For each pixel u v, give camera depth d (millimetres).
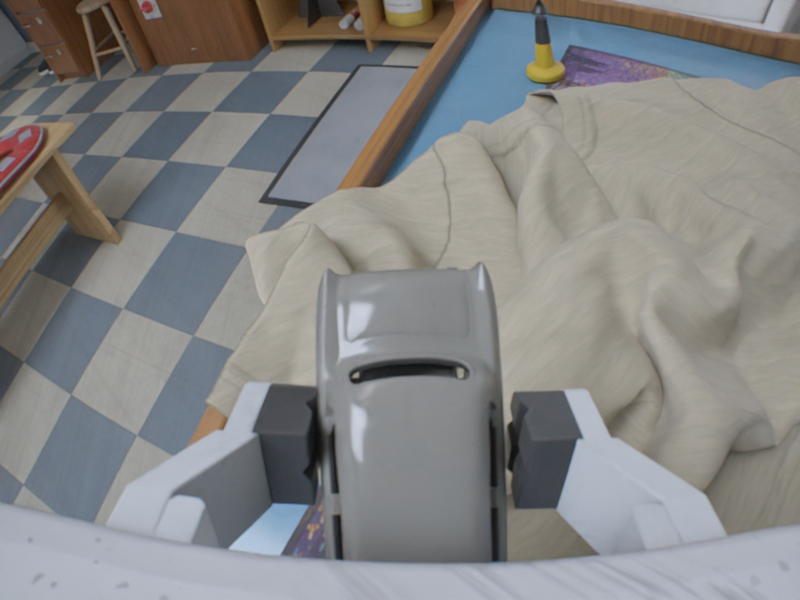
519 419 93
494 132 316
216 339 1246
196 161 1701
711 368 196
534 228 262
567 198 274
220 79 2044
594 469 79
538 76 396
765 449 206
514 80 411
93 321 1350
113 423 1145
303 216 304
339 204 306
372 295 92
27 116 2405
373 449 78
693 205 253
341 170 1523
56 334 1348
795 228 220
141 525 60
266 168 1602
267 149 1663
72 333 1338
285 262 269
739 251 204
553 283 216
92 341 1308
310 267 254
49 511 1019
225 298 1317
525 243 263
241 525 82
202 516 63
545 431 84
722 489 192
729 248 207
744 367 218
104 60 2566
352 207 306
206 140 1768
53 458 1105
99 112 2148
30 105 2499
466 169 298
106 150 1901
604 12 451
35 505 1031
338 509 83
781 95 347
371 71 1842
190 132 1827
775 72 390
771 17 1374
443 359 88
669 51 421
